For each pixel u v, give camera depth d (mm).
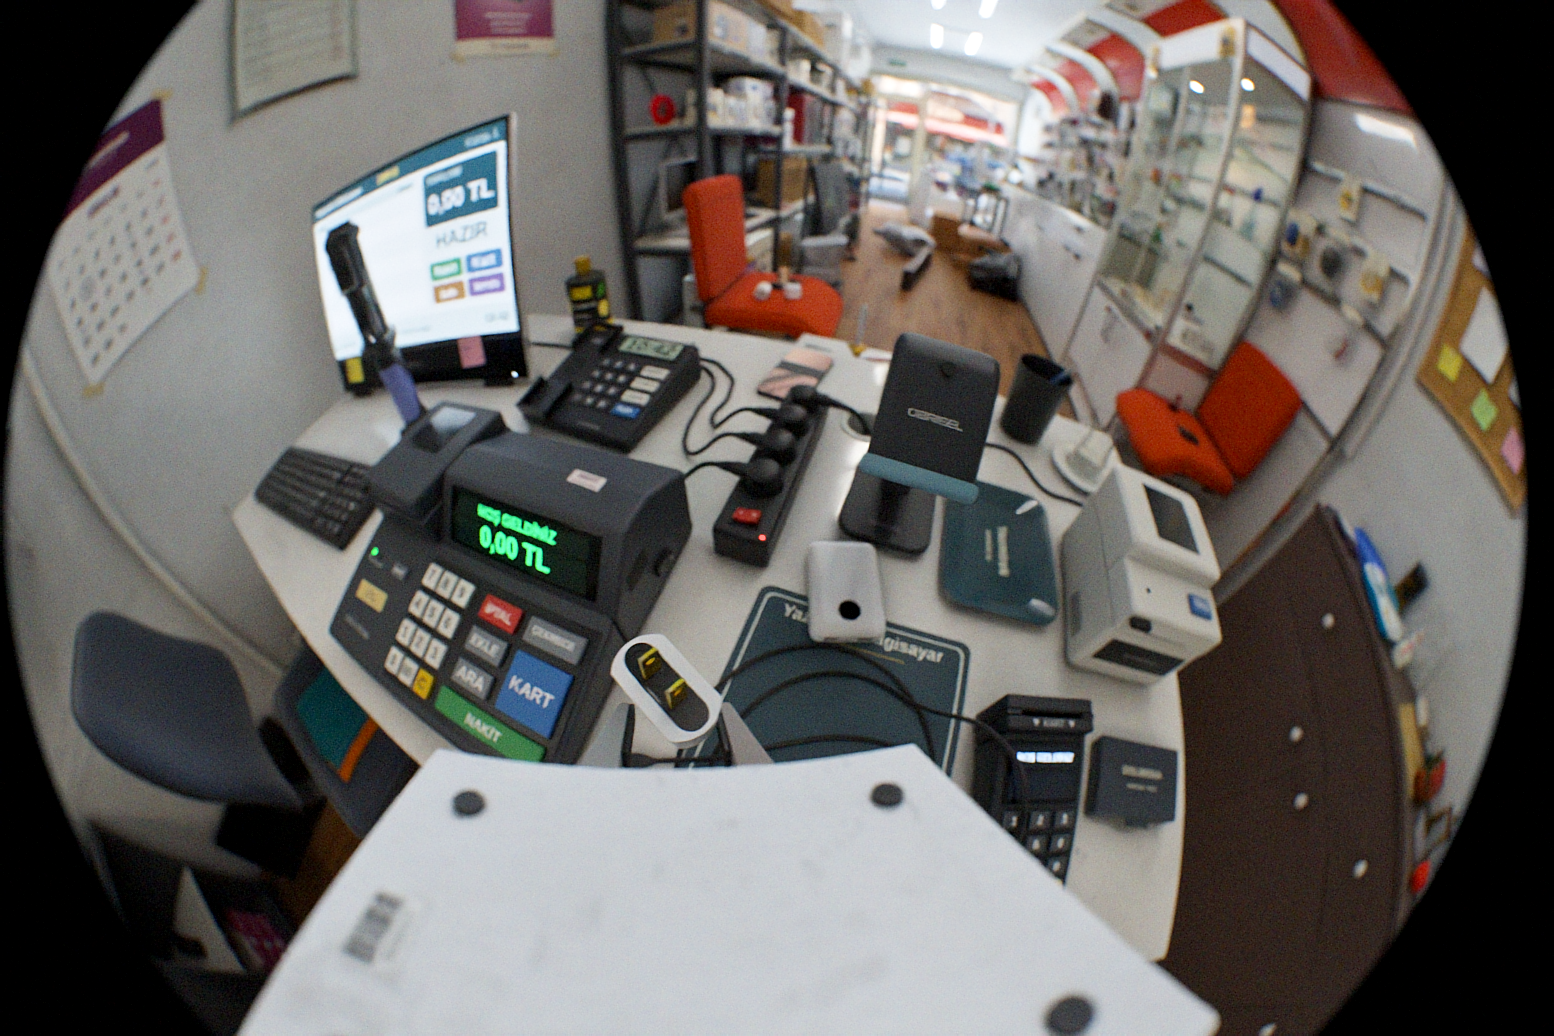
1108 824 226
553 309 1398
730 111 1319
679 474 354
